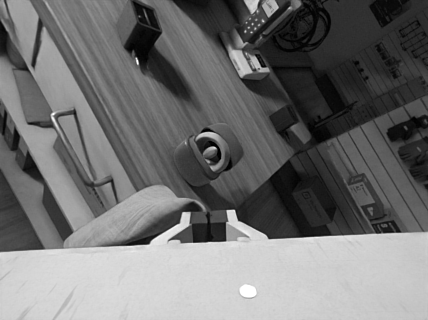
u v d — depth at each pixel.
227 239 0.122
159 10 0.483
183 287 0.066
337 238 0.087
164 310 0.059
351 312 0.056
